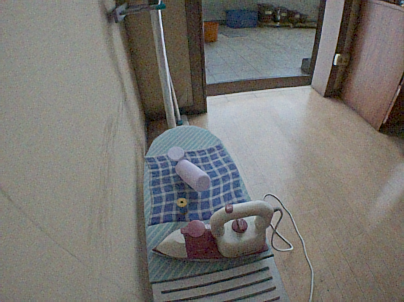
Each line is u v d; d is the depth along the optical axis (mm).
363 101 1164
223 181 639
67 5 273
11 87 150
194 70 1102
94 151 358
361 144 1019
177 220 551
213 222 411
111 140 478
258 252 456
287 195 830
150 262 468
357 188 815
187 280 438
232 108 1315
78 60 324
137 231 548
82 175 292
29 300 118
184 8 882
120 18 600
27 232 146
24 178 159
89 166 324
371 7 871
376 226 670
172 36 964
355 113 1240
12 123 151
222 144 761
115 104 564
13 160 147
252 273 437
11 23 142
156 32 672
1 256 107
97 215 315
